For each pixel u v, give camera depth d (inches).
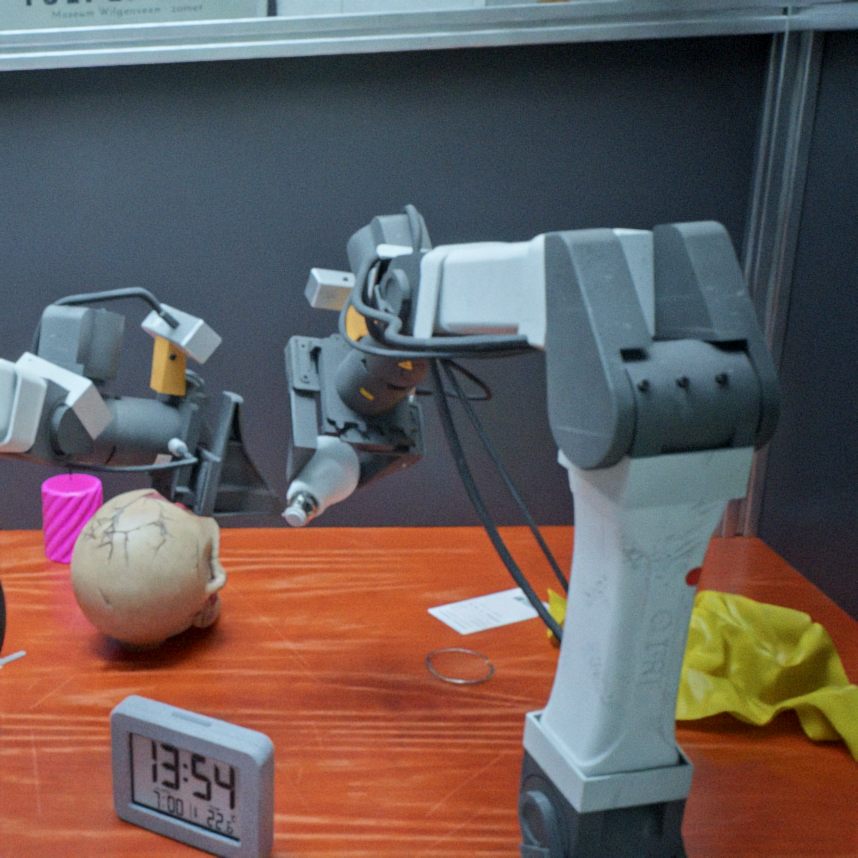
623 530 23.76
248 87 51.93
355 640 46.81
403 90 51.35
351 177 52.66
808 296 49.42
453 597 49.98
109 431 36.18
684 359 23.01
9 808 37.41
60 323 35.53
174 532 44.47
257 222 53.65
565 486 55.97
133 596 43.78
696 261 23.69
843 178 46.64
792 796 36.10
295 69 51.51
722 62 49.80
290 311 54.72
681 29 48.14
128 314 55.50
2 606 30.09
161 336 37.13
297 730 40.87
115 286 55.16
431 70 50.99
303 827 35.80
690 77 50.09
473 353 27.04
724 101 50.25
